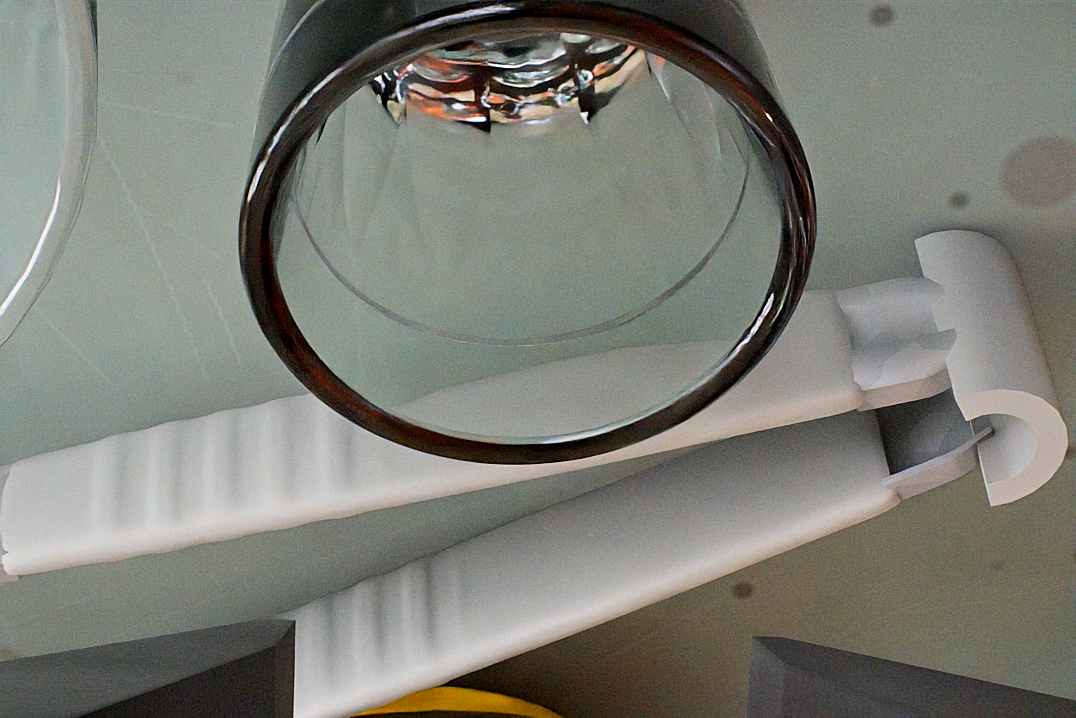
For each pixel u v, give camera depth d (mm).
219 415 335
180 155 322
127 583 360
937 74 322
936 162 329
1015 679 379
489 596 341
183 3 311
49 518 328
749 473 336
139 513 325
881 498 326
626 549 336
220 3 311
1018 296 328
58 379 340
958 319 321
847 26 317
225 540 325
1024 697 126
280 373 342
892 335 323
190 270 332
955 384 314
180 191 325
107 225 327
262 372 341
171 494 326
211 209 327
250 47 314
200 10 311
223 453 329
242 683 132
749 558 330
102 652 131
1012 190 332
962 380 314
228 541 357
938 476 326
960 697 125
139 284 333
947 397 336
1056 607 372
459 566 347
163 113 319
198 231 329
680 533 334
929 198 332
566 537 342
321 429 329
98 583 360
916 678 133
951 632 373
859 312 326
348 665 343
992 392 312
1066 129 327
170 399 343
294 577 361
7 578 327
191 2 311
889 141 327
